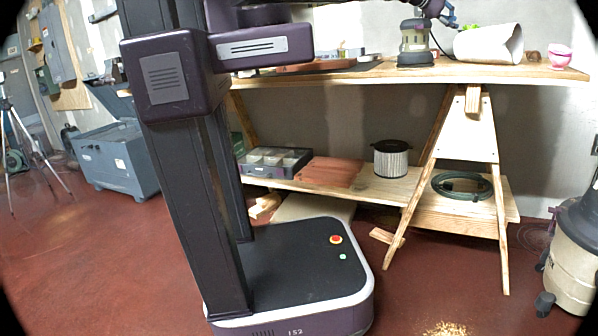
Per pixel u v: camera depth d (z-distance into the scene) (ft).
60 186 8.381
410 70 2.626
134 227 5.767
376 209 5.465
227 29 2.649
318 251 3.360
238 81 3.554
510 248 4.031
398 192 4.050
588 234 2.330
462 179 4.174
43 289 4.147
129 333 3.385
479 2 3.735
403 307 3.411
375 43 4.664
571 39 3.327
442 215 3.588
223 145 3.126
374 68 3.057
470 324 3.039
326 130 5.782
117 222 6.016
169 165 1.955
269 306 2.705
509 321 2.962
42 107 12.018
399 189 4.123
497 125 4.321
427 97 4.654
